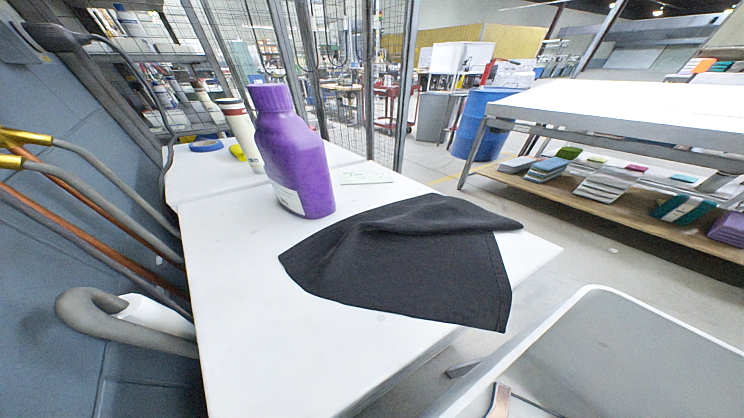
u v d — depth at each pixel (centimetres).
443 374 88.3
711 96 116.9
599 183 153.3
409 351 25.9
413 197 54.4
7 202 15.9
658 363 31.1
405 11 116.5
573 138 128.1
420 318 29.0
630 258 138.8
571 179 187.7
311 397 22.4
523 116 141.6
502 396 42.5
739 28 361.3
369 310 30.2
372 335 27.5
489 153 264.4
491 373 23.3
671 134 100.4
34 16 65.6
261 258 38.4
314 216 46.2
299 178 38.5
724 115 100.4
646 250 144.5
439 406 28.8
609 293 31.9
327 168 40.7
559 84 167.0
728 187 172.8
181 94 161.3
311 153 36.0
